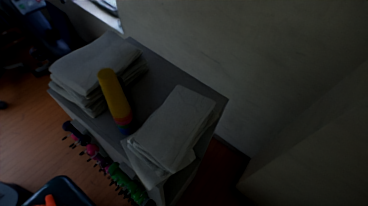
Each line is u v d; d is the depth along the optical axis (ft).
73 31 10.570
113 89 1.757
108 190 7.056
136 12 6.101
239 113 6.120
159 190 2.225
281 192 5.086
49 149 7.751
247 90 5.250
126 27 7.020
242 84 5.219
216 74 5.601
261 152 6.245
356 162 3.079
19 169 7.358
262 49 4.202
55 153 7.677
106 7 7.874
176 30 5.471
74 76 2.382
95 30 8.799
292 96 4.516
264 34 3.968
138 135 2.133
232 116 6.460
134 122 2.430
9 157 7.567
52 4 9.919
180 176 4.861
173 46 6.013
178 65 6.499
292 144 3.799
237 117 6.323
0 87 9.136
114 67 2.483
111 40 2.728
